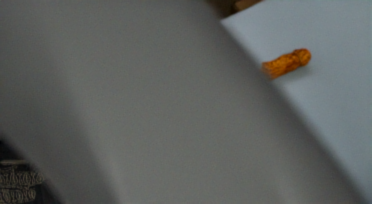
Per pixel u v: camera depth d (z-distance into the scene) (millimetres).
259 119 95
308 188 93
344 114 720
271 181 92
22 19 97
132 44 95
